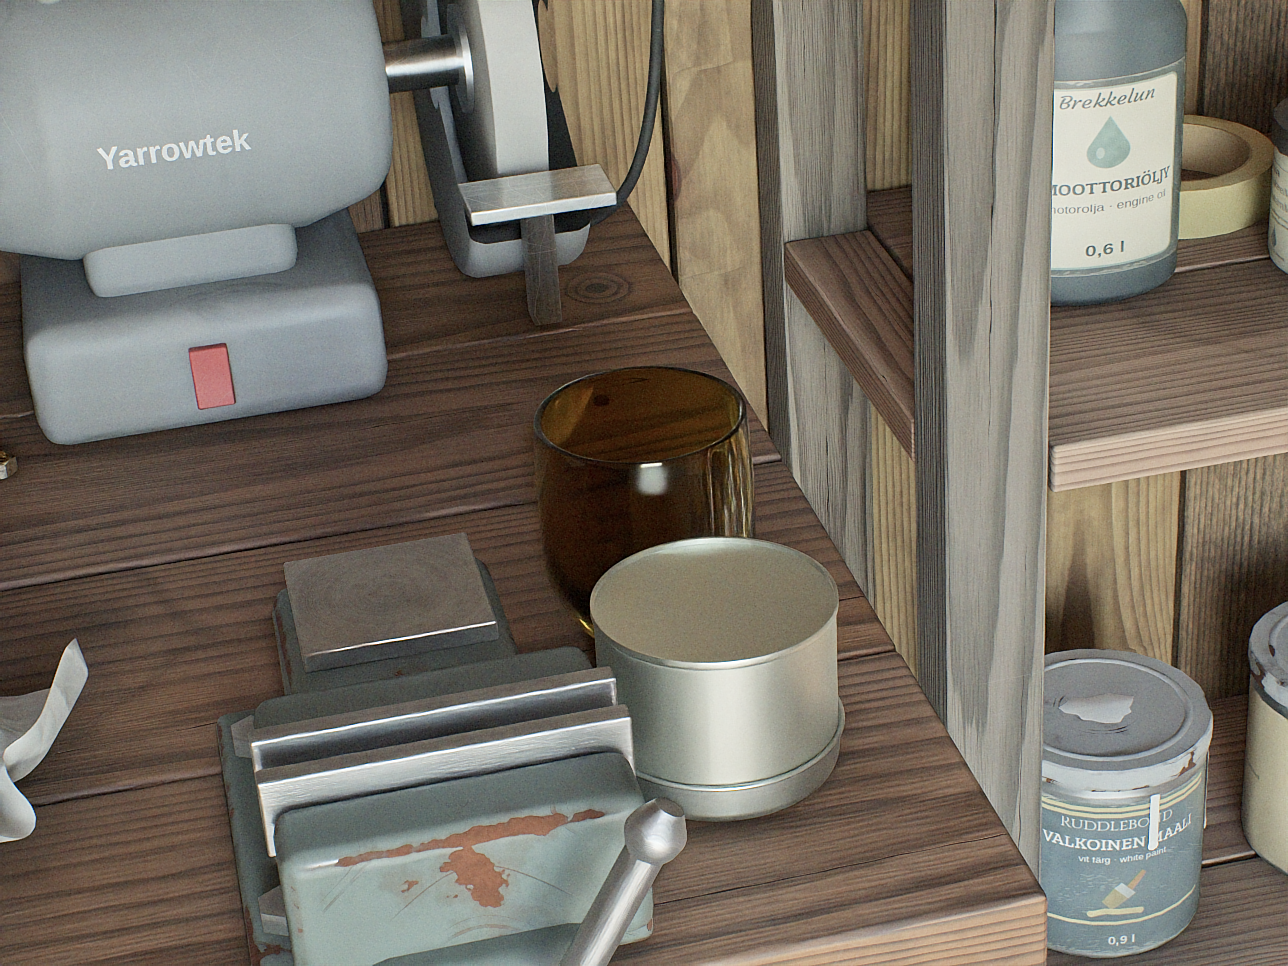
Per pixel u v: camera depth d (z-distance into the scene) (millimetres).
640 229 1267
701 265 1346
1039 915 792
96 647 954
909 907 789
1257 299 1198
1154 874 1325
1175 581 1527
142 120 1040
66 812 861
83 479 1071
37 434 1110
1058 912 1340
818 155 1275
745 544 866
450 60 1112
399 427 1094
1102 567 1498
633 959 775
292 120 1053
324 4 1061
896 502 1444
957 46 984
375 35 1072
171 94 1041
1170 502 1487
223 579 992
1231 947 1352
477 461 1063
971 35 983
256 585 986
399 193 1289
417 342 1169
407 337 1174
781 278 1309
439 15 1185
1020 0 981
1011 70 994
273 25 1049
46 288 1109
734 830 829
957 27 980
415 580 817
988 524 1091
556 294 1074
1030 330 1051
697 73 1295
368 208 1289
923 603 1145
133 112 1039
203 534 1023
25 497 1060
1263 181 1269
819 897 796
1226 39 1354
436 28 1214
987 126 1003
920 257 1061
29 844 847
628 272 1222
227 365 1082
